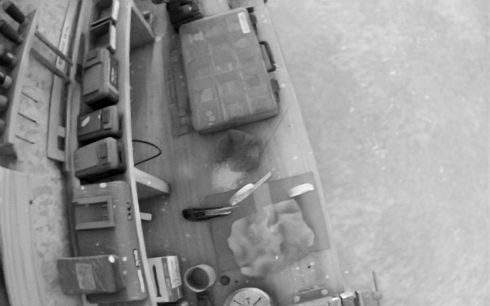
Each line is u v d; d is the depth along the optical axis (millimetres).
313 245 820
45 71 604
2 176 363
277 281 809
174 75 1053
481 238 1425
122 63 763
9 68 439
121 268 537
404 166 1660
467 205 1510
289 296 791
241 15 989
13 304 295
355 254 1567
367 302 639
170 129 993
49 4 621
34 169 518
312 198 859
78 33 746
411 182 1625
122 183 620
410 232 1543
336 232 1621
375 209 1620
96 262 474
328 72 1904
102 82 668
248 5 1059
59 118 647
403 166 1661
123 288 536
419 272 1460
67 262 458
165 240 890
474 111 1666
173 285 777
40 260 457
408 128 1719
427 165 1634
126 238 579
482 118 1641
